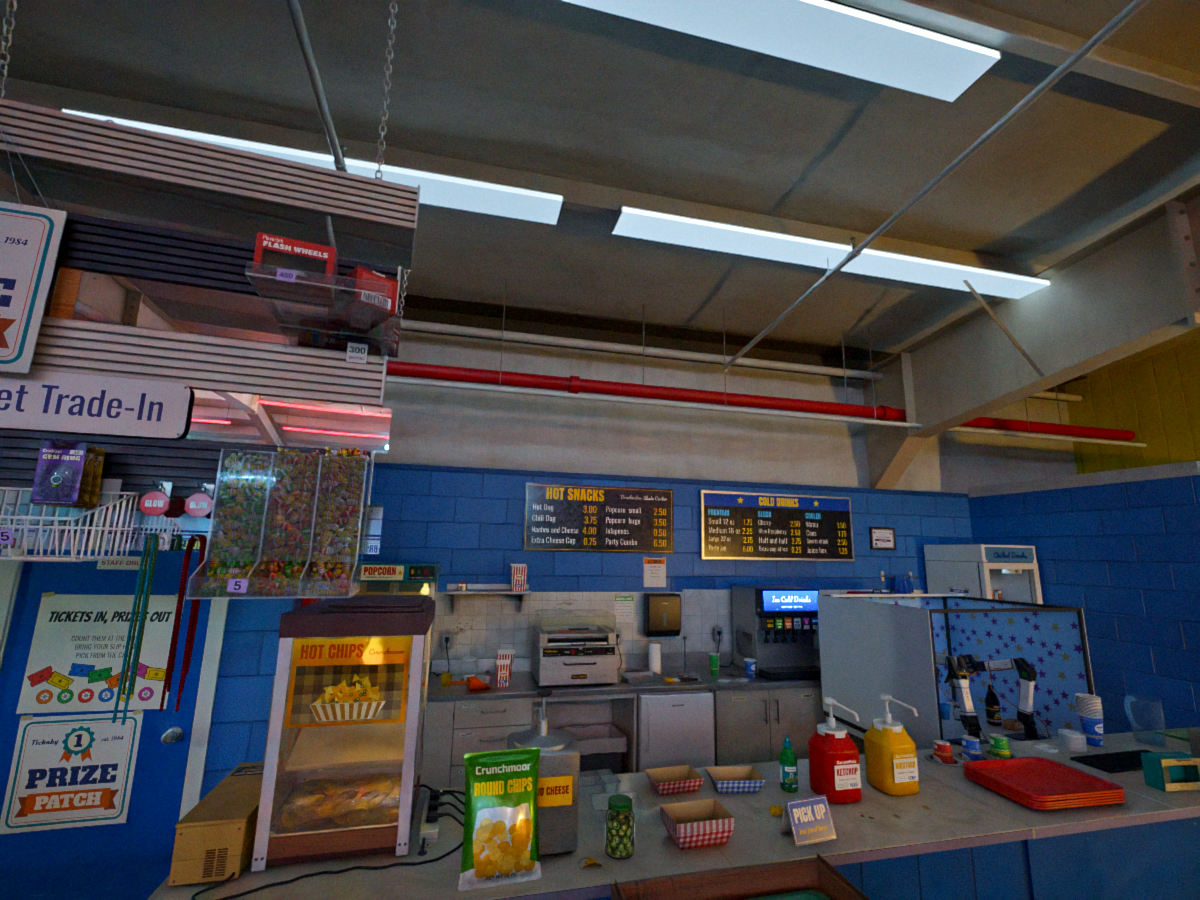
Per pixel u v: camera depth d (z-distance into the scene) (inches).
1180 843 73.19
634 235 134.91
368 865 56.28
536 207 124.57
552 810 58.98
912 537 206.57
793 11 83.04
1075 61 84.40
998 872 66.35
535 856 54.78
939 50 88.99
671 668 171.60
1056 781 77.20
